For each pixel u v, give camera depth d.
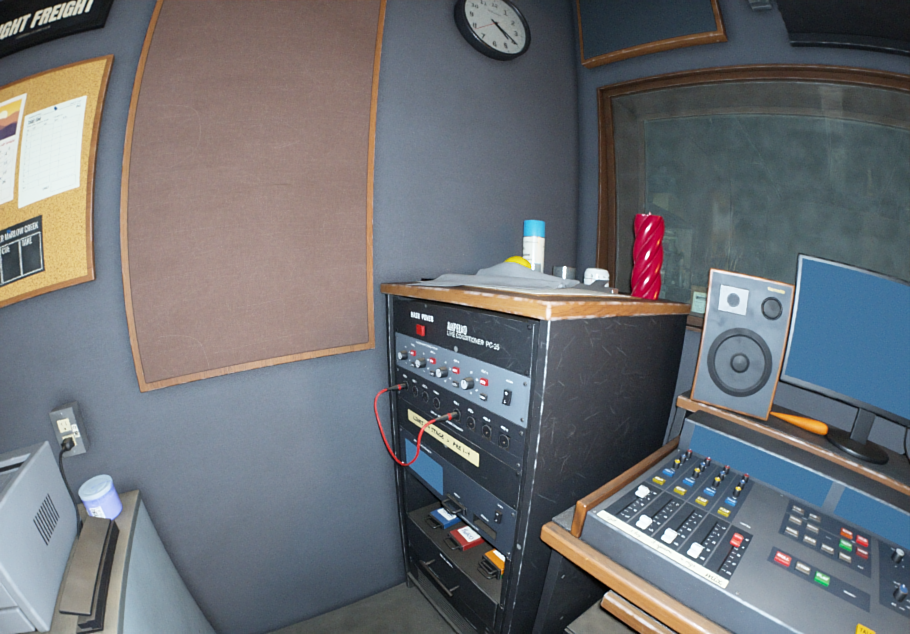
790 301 0.577
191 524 0.796
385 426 1.090
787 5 0.281
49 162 0.308
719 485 0.606
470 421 0.753
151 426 0.678
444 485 0.899
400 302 0.894
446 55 0.771
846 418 0.661
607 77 0.960
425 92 0.794
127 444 0.645
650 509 0.555
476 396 0.716
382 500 1.166
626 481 0.626
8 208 0.275
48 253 0.389
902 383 0.409
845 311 0.501
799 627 0.279
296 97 0.584
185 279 0.603
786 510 0.504
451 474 0.859
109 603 0.364
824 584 0.325
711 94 0.803
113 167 0.435
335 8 0.509
